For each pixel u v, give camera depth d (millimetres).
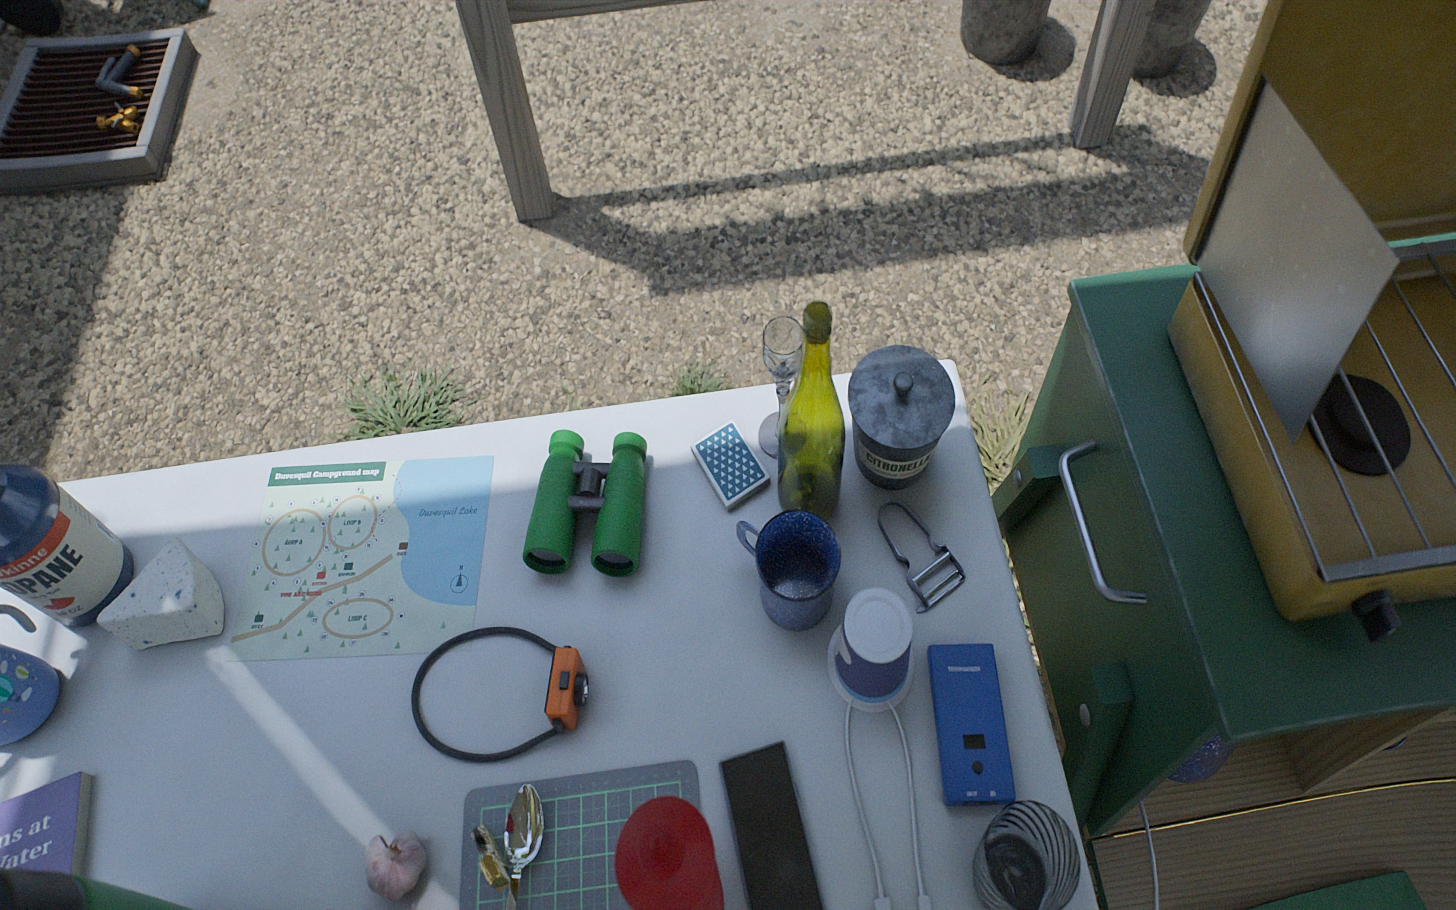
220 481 1101
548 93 2552
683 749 930
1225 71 2502
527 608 1009
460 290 2221
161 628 973
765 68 2565
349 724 955
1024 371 2048
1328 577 743
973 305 2141
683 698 955
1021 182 2325
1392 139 846
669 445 1103
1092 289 989
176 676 985
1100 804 1080
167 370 2139
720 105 2501
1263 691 775
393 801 916
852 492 1064
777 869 865
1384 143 848
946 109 2464
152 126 2434
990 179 2332
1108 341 955
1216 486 870
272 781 929
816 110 2475
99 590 996
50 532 922
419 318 2182
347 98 2569
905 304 2153
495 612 1009
